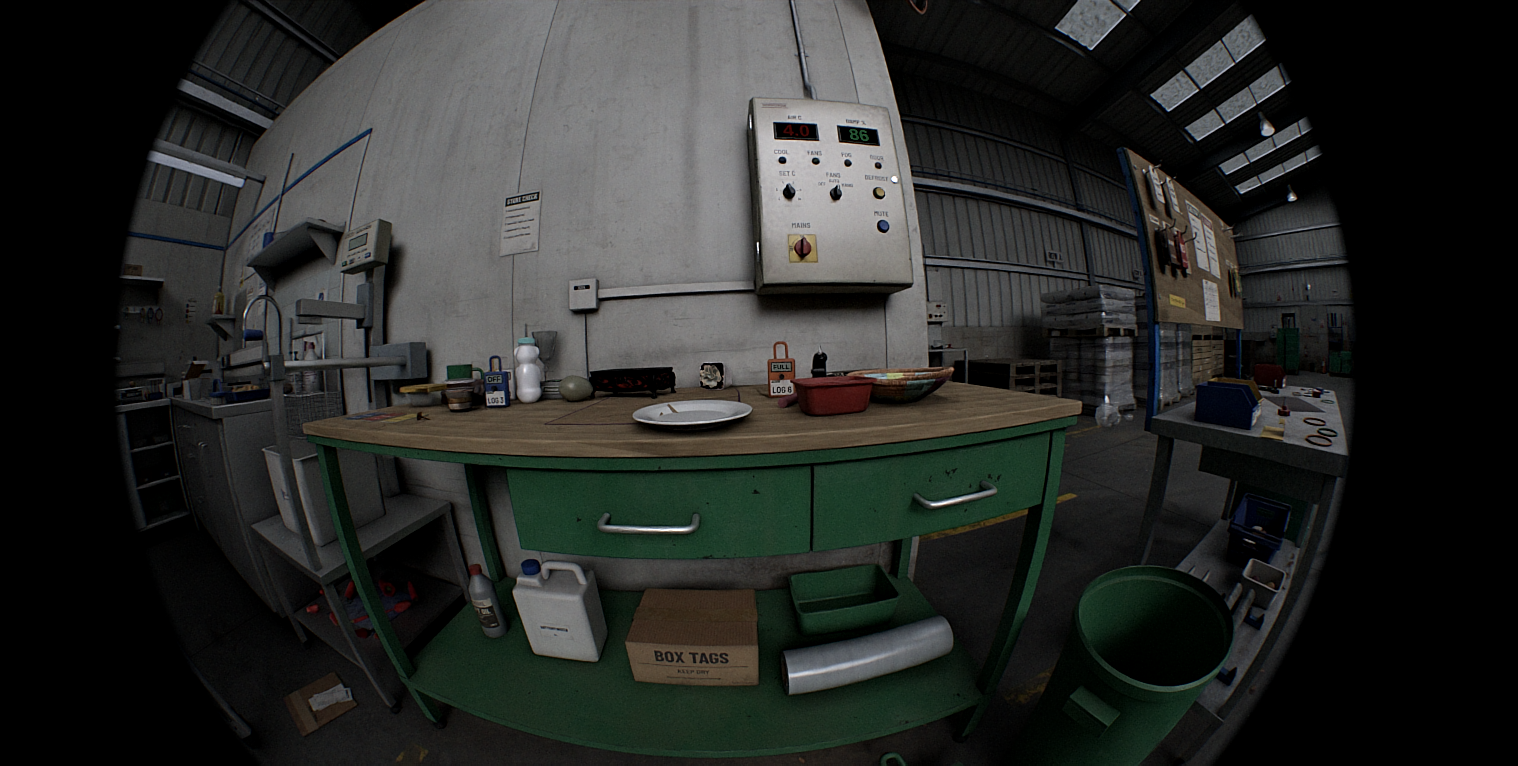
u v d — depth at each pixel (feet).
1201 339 10.805
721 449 1.395
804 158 2.890
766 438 1.397
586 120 3.305
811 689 1.938
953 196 15.758
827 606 3.073
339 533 1.433
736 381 3.452
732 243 3.401
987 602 3.361
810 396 1.696
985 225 15.821
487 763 1.380
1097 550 3.456
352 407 3.343
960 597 3.616
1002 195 15.233
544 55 3.239
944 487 1.501
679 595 2.766
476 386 2.379
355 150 3.154
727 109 3.340
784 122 2.860
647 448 1.388
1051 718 0.942
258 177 2.746
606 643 2.580
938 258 15.811
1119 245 16.204
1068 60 10.394
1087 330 12.128
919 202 15.700
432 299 3.335
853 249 2.931
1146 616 1.064
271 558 1.493
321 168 3.122
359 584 1.450
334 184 3.161
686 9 3.260
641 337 3.415
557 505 1.461
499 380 2.296
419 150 3.237
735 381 3.452
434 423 1.656
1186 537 2.470
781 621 2.927
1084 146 15.779
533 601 2.249
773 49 3.315
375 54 3.056
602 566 3.497
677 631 2.299
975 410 1.551
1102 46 8.108
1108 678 0.690
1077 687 0.871
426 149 3.241
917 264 3.450
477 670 1.904
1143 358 10.669
